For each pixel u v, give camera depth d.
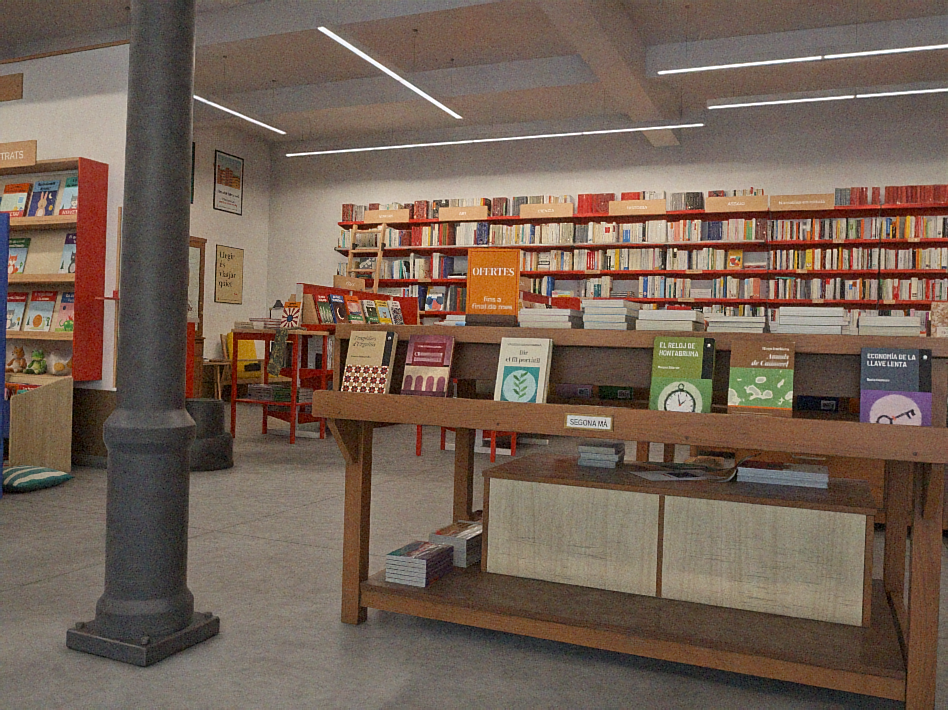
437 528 3.692
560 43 7.200
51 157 5.234
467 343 2.267
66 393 4.804
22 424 4.542
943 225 7.854
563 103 8.975
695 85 8.211
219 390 9.717
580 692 1.975
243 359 9.964
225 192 10.358
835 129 8.416
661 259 8.855
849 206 8.133
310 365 6.987
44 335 4.945
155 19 2.122
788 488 2.393
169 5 2.133
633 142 9.240
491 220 9.705
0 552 3.036
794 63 6.711
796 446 1.778
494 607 2.227
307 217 10.951
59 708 1.793
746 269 8.504
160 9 2.124
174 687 1.925
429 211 10.108
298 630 2.336
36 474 4.251
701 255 8.686
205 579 2.795
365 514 2.414
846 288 8.162
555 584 2.442
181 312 2.186
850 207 8.129
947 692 2.030
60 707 1.798
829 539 2.168
